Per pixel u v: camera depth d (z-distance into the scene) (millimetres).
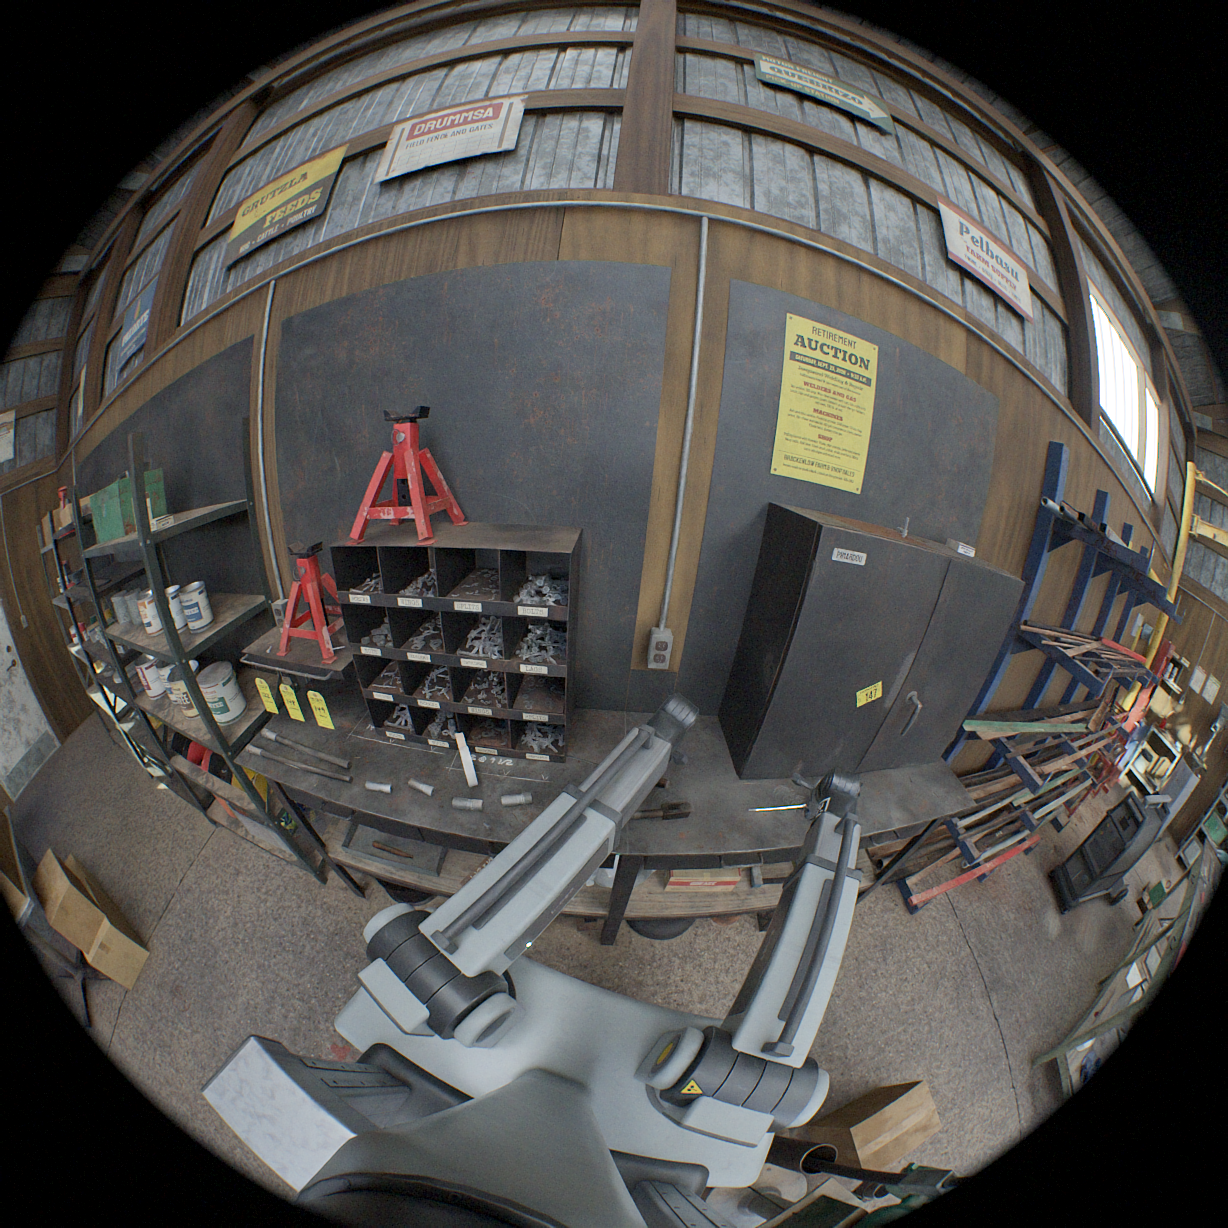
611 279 630
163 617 536
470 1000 218
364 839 1101
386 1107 111
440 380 740
